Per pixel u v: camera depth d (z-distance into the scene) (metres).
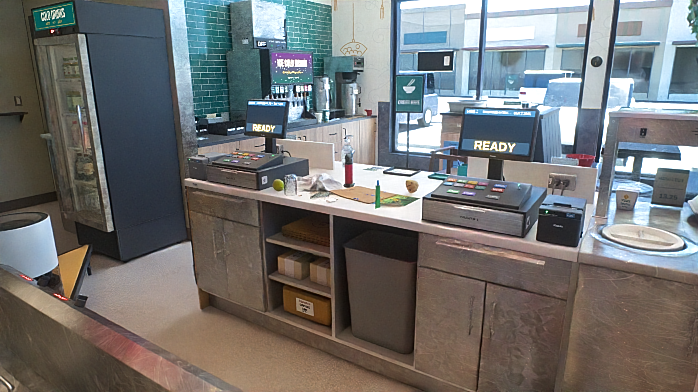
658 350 1.448
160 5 3.569
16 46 4.833
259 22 4.907
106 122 3.263
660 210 1.952
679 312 1.391
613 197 2.163
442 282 1.839
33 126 5.084
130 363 0.867
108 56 3.208
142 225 3.624
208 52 4.854
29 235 1.531
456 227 1.764
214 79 4.973
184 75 3.726
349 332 2.322
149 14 3.427
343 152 2.859
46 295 1.133
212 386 0.797
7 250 1.493
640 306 1.449
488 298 1.741
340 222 2.170
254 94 4.909
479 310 1.774
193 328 2.639
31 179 5.141
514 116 1.836
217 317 2.759
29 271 1.546
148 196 3.636
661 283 1.401
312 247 2.277
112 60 3.236
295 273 2.411
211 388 0.793
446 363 1.916
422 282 1.892
